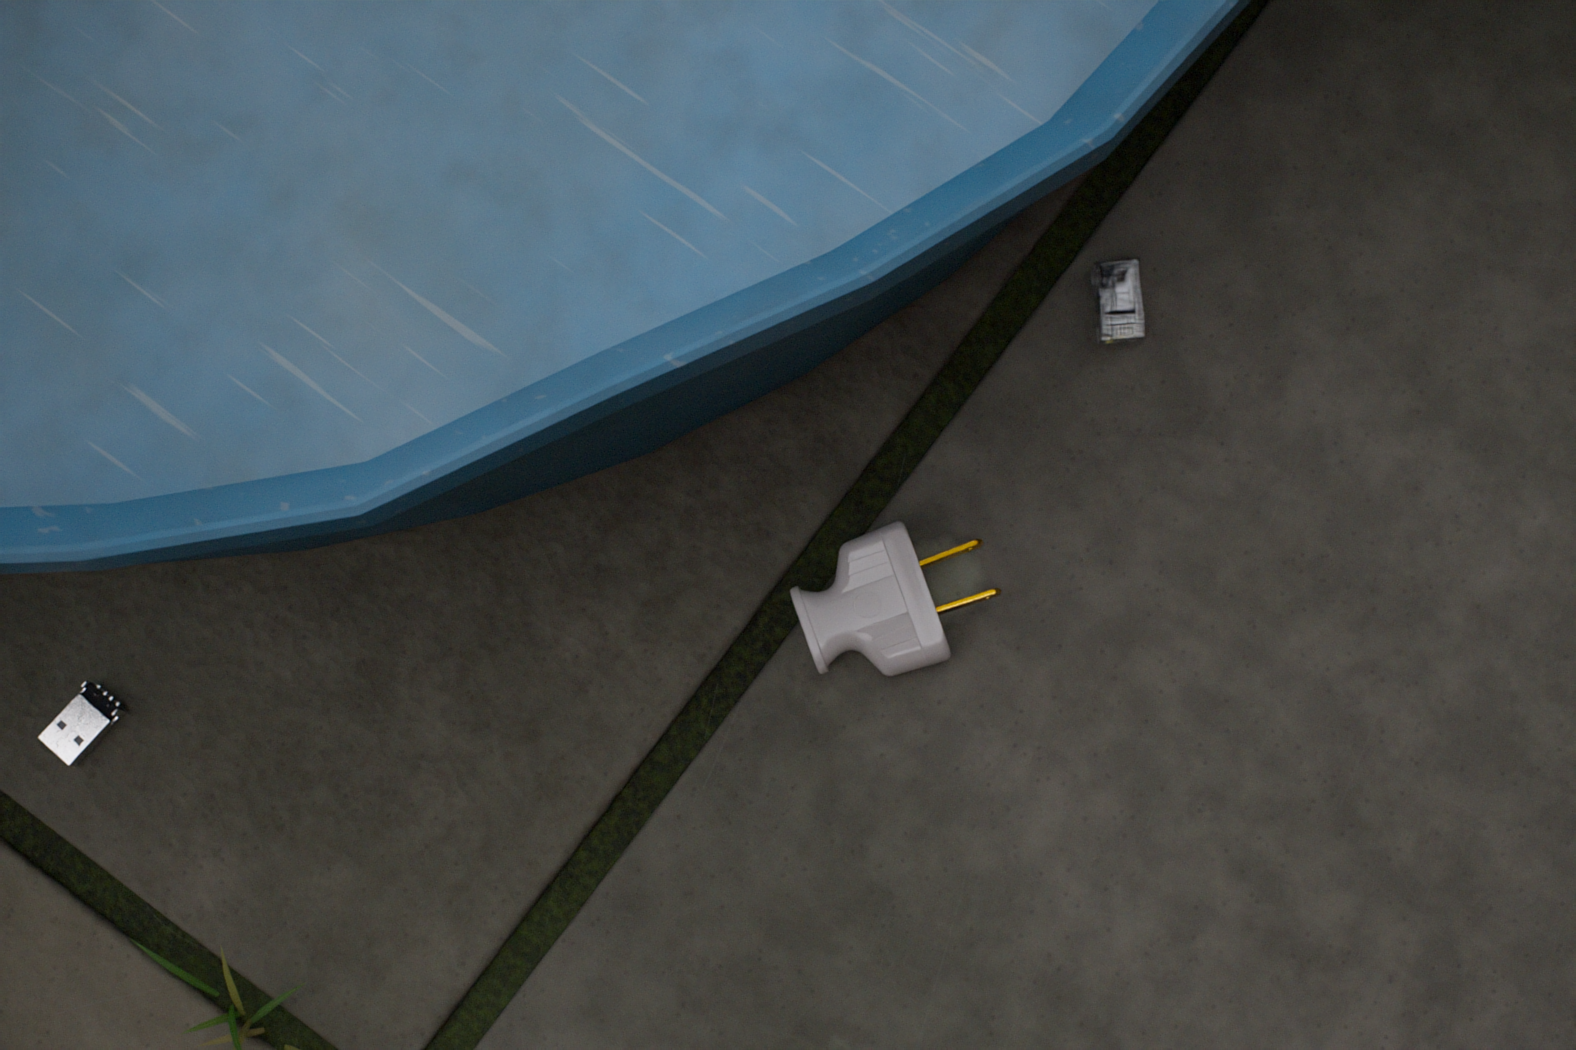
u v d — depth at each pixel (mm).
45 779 520
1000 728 513
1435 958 501
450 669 520
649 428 473
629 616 520
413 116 536
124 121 538
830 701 515
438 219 532
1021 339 526
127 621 525
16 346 531
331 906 513
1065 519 519
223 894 514
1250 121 532
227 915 514
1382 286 525
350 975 510
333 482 369
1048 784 510
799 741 514
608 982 508
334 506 351
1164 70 356
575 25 538
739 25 536
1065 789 510
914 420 529
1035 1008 503
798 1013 505
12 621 526
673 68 535
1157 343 525
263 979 511
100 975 513
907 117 531
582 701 518
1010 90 531
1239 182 530
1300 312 525
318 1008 510
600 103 534
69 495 525
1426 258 525
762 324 353
